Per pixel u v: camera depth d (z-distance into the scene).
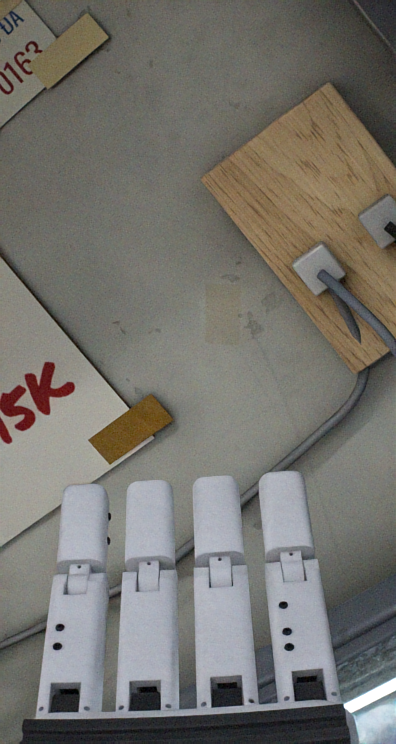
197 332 0.562
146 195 0.531
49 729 0.173
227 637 0.209
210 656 0.204
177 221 0.536
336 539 0.610
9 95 0.512
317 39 0.483
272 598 0.220
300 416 0.577
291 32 0.483
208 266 0.545
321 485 0.595
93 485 0.253
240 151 0.497
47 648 0.209
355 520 0.602
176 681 0.202
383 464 0.584
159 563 0.236
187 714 0.181
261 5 0.478
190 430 0.589
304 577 0.232
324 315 0.530
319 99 0.480
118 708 0.193
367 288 0.520
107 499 0.255
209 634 0.210
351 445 0.581
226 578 0.229
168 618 0.216
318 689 0.196
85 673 0.201
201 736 0.172
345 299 0.502
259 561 0.624
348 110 0.481
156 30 0.491
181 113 0.509
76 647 0.208
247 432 0.585
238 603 0.219
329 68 0.489
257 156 0.497
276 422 0.580
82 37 0.493
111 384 0.583
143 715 0.181
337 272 0.507
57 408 0.589
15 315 0.566
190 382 0.576
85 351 0.575
